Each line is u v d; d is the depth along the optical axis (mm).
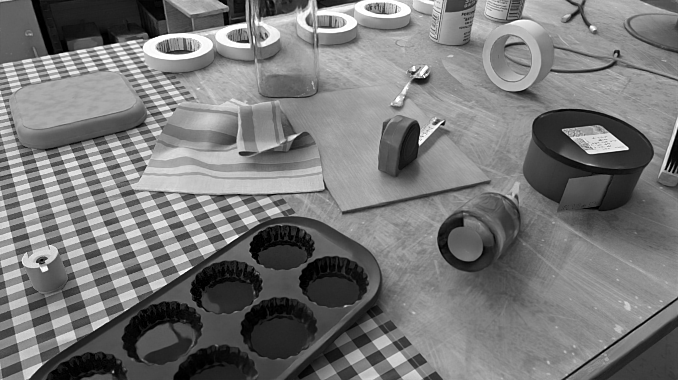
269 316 510
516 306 533
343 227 620
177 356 471
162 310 501
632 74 985
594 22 1202
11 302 516
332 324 486
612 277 569
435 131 791
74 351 455
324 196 665
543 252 597
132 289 534
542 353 490
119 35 2791
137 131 771
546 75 883
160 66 924
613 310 533
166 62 916
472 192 681
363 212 643
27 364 462
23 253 569
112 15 3044
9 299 519
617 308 535
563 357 487
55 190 656
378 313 519
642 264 587
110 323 477
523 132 805
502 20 1179
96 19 3009
